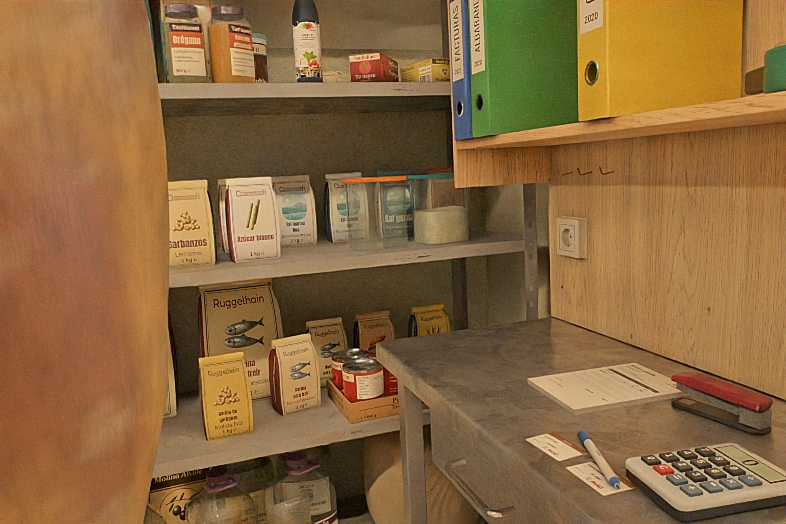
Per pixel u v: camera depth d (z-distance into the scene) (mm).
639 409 900
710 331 1020
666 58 846
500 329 1382
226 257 1480
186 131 1662
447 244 1502
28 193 232
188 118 1660
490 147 1303
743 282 950
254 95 1279
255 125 1719
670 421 854
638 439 804
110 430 258
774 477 649
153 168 279
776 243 891
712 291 1008
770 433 801
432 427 1136
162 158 288
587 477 713
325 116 1780
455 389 1022
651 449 775
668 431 823
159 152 284
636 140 1141
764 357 928
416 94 1394
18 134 229
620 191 1196
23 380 234
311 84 1315
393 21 1814
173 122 1648
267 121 1728
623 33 817
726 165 959
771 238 898
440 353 1226
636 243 1167
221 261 1411
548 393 965
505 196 1850
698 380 865
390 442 1636
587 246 1311
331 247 1569
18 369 233
